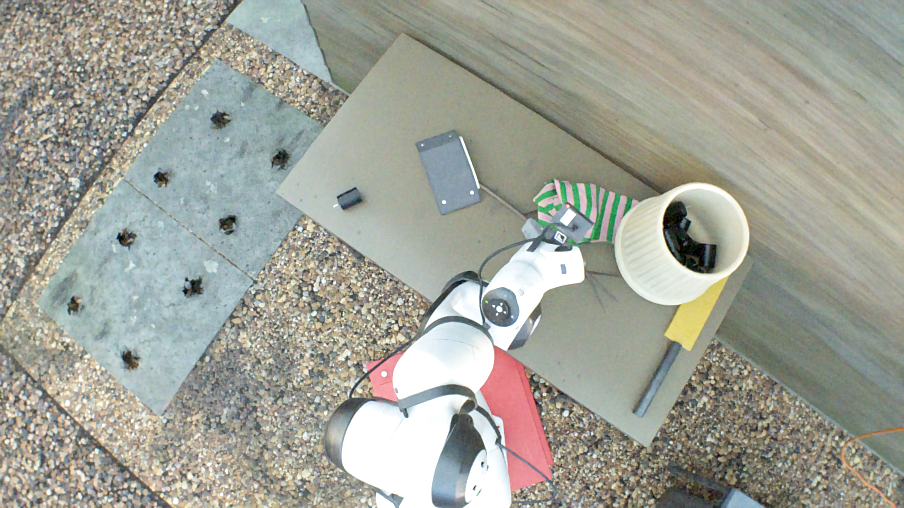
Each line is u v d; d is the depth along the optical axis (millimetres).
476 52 1249
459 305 1010
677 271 1008
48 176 2020
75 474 1816
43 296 1934
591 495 1821
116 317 1921
